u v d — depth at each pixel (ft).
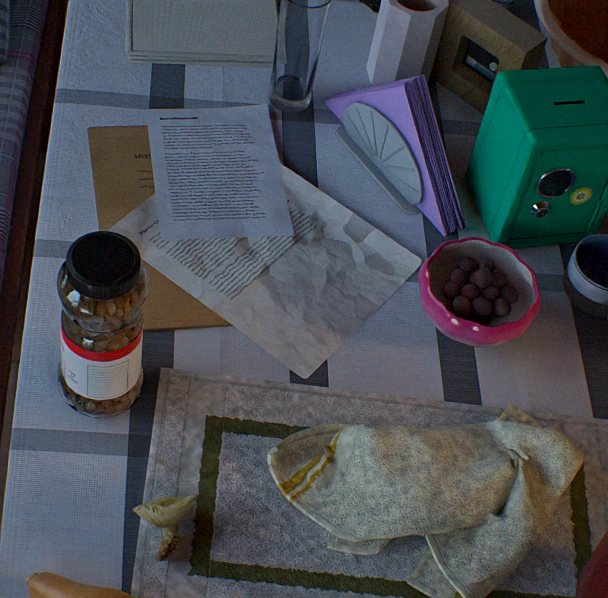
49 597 3.610
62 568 3.792
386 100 4.806
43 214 4.639
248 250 4.649
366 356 4.440
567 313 4.684
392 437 4.036
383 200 4.915
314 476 4.044
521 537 3.960
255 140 5.000
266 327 4.443
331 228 4.786
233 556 3.881
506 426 4.138
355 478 4.032
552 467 4.079
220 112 5.090
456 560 3.940
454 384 4.415
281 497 4.032
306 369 4.369
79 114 4.981
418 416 4.294
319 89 5.261
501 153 4.656
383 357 4.446
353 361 4.419
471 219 4.915
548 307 4.689
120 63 5.197
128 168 4.821
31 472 3.979
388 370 4.415
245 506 3.995
